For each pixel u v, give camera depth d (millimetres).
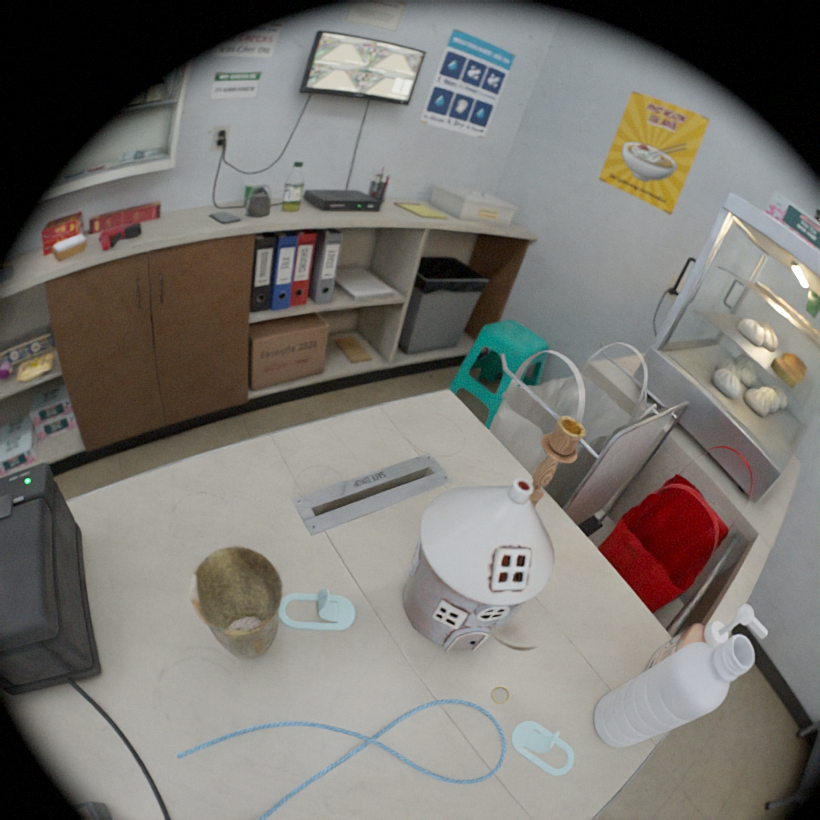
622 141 1403
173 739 303
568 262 1932
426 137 1610
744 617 365
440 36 1138
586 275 1882
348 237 1848
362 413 675
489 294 2381
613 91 1279
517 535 355
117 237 922
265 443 582
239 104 1032
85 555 386
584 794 366
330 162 1484
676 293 856
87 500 431
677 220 1401
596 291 1873
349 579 483
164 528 450
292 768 326
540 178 1839
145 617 374
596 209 1686
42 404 1195
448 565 362
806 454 1275
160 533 444
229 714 342
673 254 1489
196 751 305
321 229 1519
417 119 1502
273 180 1406
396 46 1055
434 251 2214
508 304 2335
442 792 346
